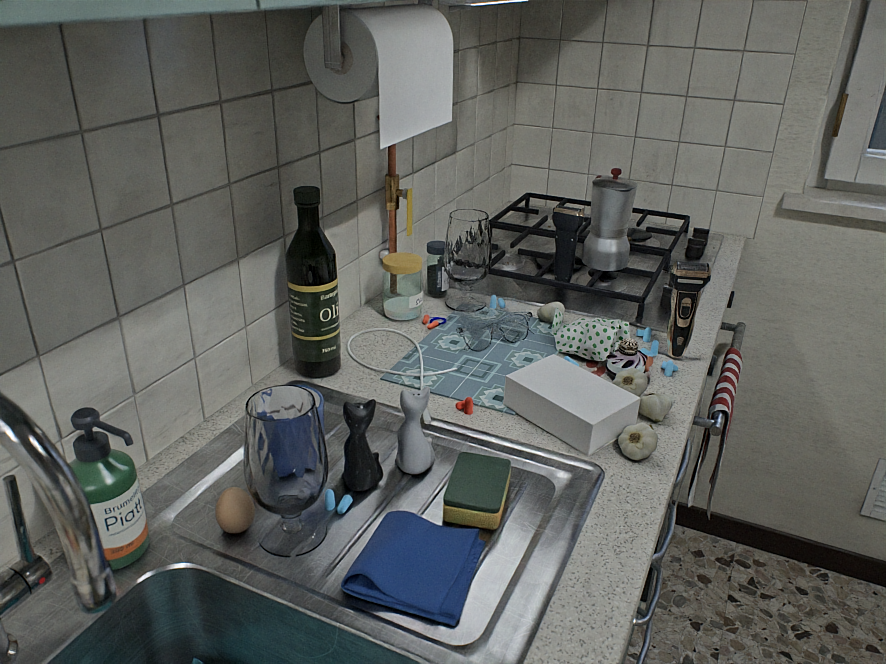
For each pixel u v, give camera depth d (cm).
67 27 68.9
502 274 137.3
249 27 91.2
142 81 78.1
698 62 162.1
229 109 91.0
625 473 90.4
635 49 166.6
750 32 155.5
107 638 70.6
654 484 88.6
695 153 170.0
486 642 67.2
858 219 161.2
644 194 178.9
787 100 157.9
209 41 85.6
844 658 172.2
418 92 101.8
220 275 96.1
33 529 77.5
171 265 87.6
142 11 36.9
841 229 163.5
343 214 120.6
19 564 65.7
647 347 120.5
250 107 94.5
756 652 173.3
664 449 95.1
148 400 88.9
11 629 67.5
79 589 48.4
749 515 202.4
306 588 73.0
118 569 74.3
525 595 72.3
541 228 159.8
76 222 74.3
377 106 123.2
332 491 83.3
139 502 74.0
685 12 159.2
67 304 75.4
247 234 99.3
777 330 178.6
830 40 150.2
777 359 181.5
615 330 113.7
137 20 75.9
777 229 169.3
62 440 78.6
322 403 86.7
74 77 70.7
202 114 87.0
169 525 80.9
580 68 173.5
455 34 144.4
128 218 80.3
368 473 85.6
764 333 180.3
